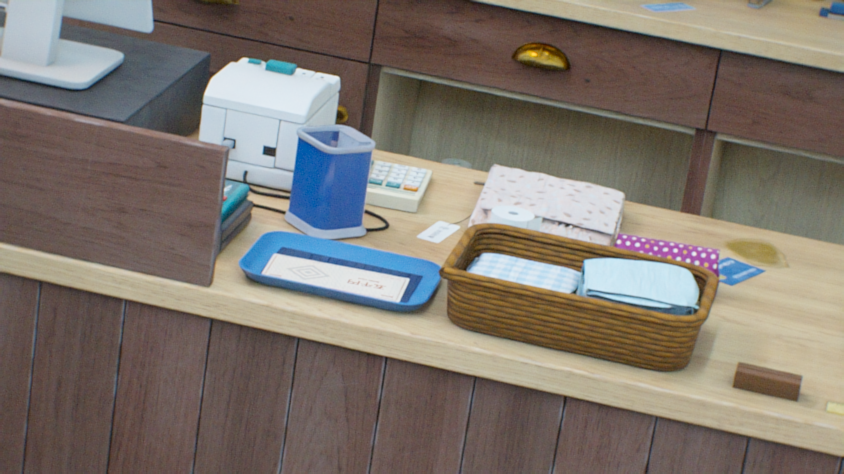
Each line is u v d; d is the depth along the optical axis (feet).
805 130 13.369
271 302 8.530
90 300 8.726
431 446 8.606
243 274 8.747
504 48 13.604
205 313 8.583
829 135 13.348
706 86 13.416
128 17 9.715
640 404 8.325
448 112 15.204
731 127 13.456
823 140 13.364
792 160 14.813
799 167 14.817
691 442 8.384
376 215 9.520
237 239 9.078
